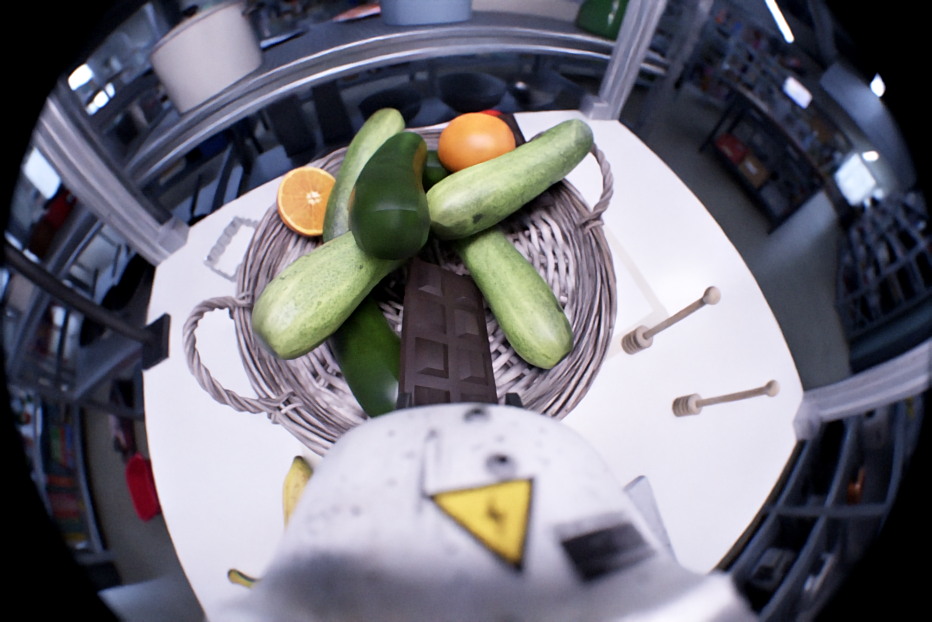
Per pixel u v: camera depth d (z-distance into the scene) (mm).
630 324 228
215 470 150
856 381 95
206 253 243
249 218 240
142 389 658
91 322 390
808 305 1200
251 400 124
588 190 299
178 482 134
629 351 210
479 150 196
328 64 247
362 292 143
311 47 252
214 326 206
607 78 331
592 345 172
